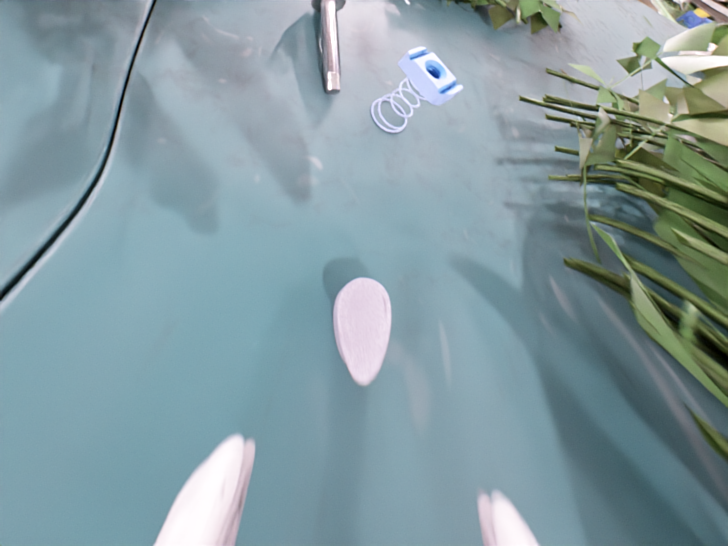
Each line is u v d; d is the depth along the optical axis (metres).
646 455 0.185
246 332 0.132
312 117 0.223
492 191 0.241
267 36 0.254
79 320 0.124
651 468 0.184
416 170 0.229
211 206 0.158
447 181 0.232
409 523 0.137
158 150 0.166
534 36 0.447
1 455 0.117
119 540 0.118
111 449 0.120
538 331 0.183
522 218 0.232
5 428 0.118
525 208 0.240
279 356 0.133
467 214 0.219
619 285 0.207
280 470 0.127
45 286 0.126
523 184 0.258
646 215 0.292
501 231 0.217
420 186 0.221
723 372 0.174
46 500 0.117
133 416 0.121
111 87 0.176
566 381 0.179
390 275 0.168
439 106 0.281
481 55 0.361
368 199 0.200
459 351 0.160
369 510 0.134
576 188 0.277
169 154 0.168
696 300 0.195
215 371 0.127
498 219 0.224
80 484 0.118
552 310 0.194
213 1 0.255
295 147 0.204
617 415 0.186
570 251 0.226
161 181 0.155
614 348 0.202
